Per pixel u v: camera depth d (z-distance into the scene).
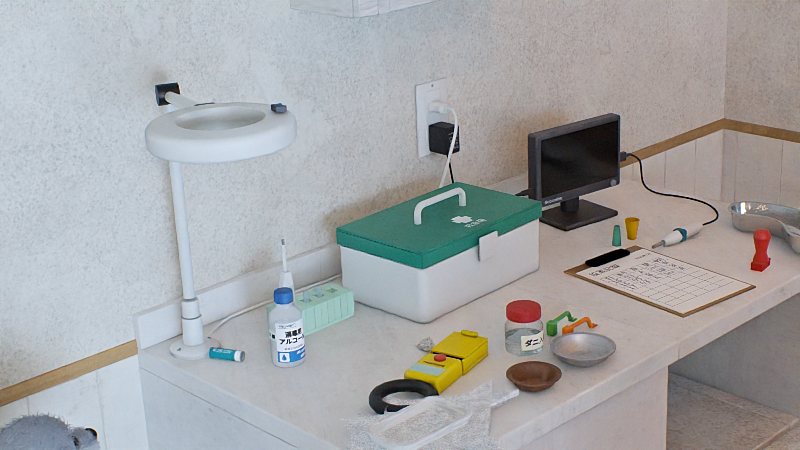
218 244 1.915
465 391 1.681
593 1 2.390
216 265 1.921
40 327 1.739
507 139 2.308
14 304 1.705
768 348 2.308
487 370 1.735
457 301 1.917
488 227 1.935
